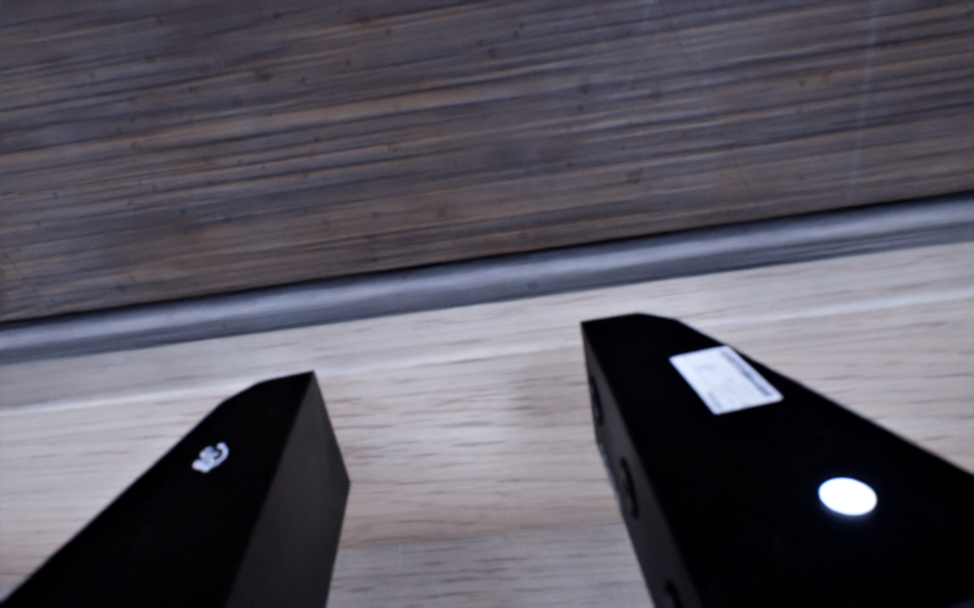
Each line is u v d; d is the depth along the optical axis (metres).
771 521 0.066
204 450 0.098
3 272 0.167
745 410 0.083
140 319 0.183
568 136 0.145
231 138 0.143
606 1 0.126
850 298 0.152
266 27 0.127
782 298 0.156
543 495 0.203
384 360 0.161
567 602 0.202
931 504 0.065
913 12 0.129
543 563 0.212
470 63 0.133
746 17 0.129
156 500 0.089
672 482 0.074
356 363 0.161
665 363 0.096
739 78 0.137
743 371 0.091
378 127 0.142
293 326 0.184
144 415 0.170
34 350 0.187
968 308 0.152
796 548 0.063
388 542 0.221
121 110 0.138
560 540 0.216
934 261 0.157
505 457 0.188
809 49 0.133
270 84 0.135
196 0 0.123
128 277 0.169
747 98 0.140
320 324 0.183
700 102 0.141
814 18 0.129
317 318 0.182
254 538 0.079
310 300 0.179
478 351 0.159
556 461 0.190
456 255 0.167
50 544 0.215
